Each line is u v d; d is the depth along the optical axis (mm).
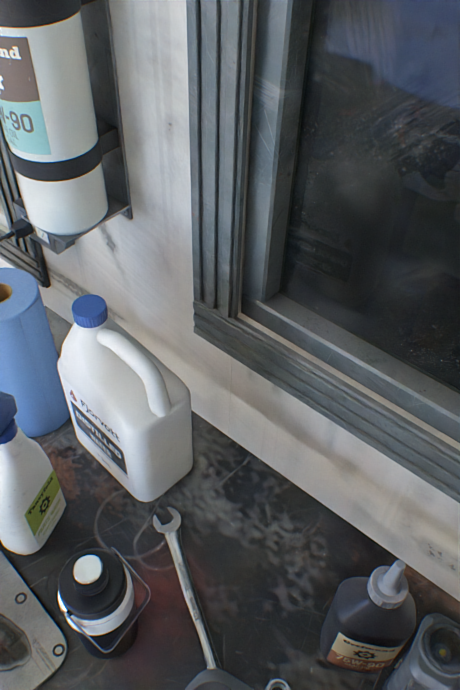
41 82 748
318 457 1053
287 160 772
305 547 879
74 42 745
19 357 858
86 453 978
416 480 910
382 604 637
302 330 906
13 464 756
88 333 802
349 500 1067
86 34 819
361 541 886
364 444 945
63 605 671
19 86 751
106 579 654
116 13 769
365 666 745
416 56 1599
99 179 896
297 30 652
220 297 948
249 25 642
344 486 1052
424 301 2098
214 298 953
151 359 835
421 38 1569
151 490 892
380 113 1605
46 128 791
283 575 852
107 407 796
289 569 858
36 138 800
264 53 674
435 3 1530
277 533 893
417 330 2194
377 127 1634
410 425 835
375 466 959
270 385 1024
